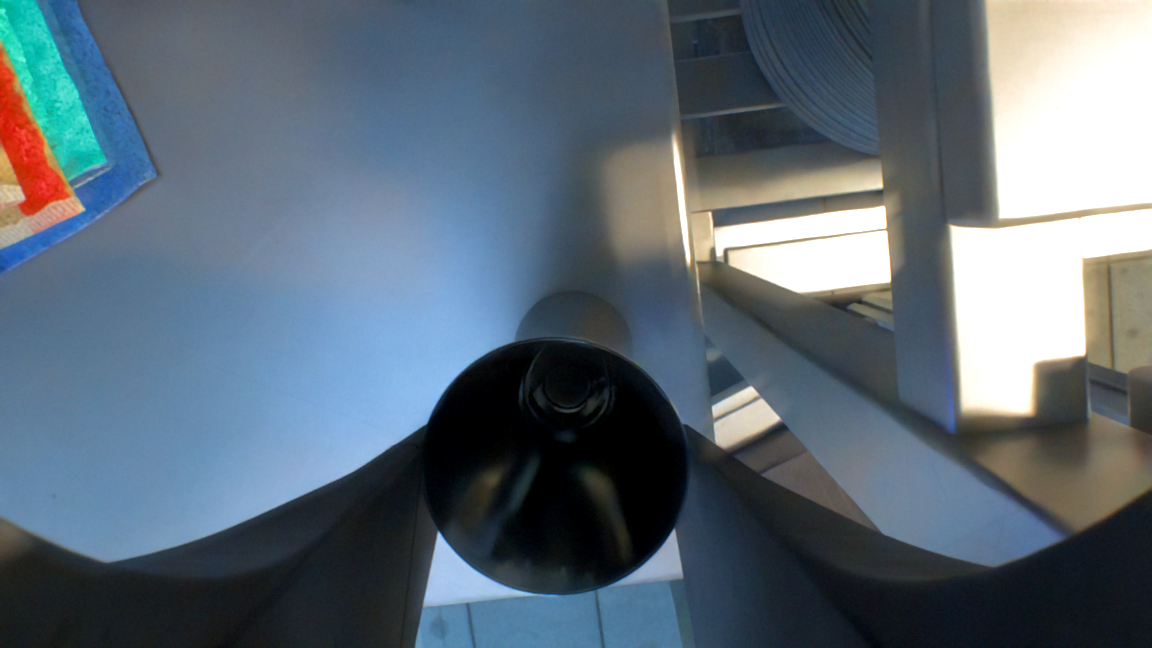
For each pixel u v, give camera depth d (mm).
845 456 182
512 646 1158
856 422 170
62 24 211
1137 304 1075
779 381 245
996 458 117
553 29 213
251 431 230
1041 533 98
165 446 231
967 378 127
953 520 124
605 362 136
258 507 233
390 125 217
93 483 233
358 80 216
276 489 232
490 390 141
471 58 215
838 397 181
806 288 516
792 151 505
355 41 215
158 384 228
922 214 130
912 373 143
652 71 214
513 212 220
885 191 145
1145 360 1085
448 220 221
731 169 507
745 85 500
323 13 214
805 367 209
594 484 148
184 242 223
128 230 223
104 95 214
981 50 107
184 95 217
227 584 57
